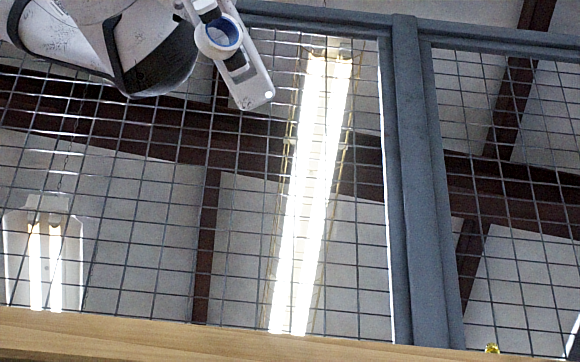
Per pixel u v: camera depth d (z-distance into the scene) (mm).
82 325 780
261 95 1063
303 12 2389
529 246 4542
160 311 5119
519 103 4017
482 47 2389
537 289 4667
